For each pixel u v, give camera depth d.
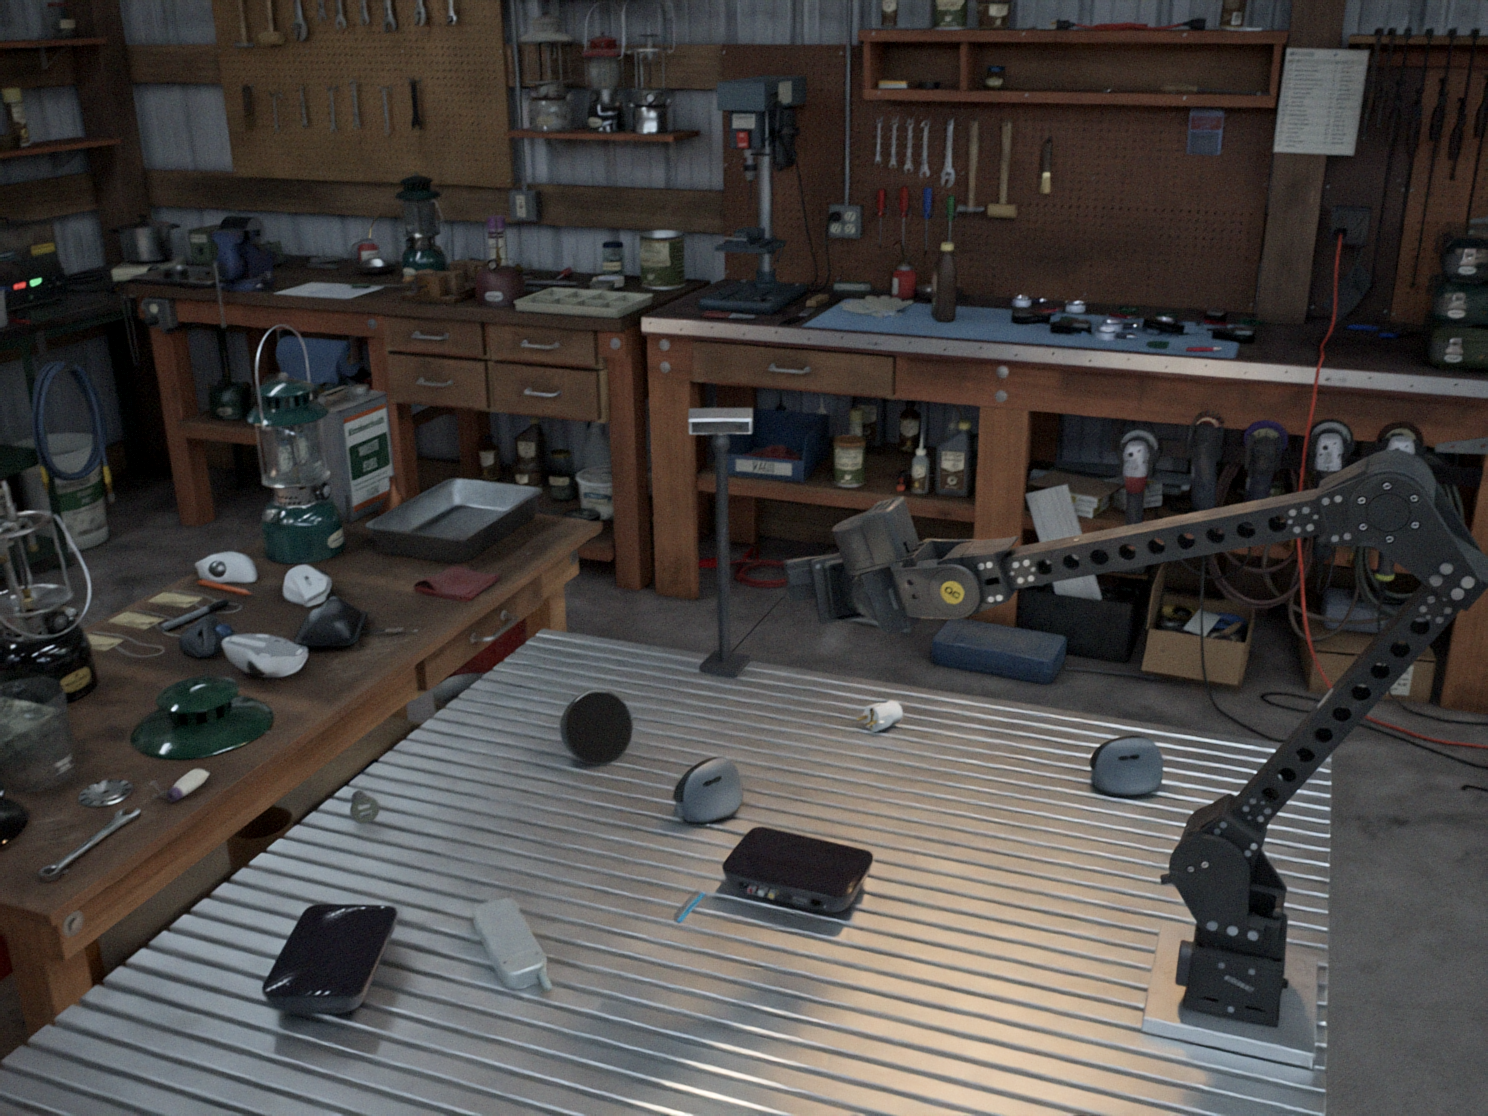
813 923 1.585
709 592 4.763
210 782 2.045
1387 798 3.510
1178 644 4.061
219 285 4.796
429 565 2.823
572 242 5.168
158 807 1.982
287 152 5.399
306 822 1.788
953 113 4.476
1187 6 4.189
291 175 5.428
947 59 4.414
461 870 1.686
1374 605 3.934
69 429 5.727
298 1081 1.357
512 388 4.622
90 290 5.207
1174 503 4.283
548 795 1.850
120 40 5.491
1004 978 1.497
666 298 4.688
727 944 1.551
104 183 5.612
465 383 4.680
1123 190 4.372
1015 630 4.264
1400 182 4.092
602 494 4.917
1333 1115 2.517
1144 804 1.813
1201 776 1.879
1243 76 4.134
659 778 1.882
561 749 1.956
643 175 4.982
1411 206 4.103
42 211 5.422
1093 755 1.824
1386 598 4.136
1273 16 4.121
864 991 1.484
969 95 4.285
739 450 4.679
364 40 5.123
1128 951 1.533
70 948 1.840
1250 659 4.251
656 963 1.528
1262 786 1.348
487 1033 1.419
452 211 5.257
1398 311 4.210
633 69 4.823
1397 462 1.209
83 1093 1.353
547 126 4.816
